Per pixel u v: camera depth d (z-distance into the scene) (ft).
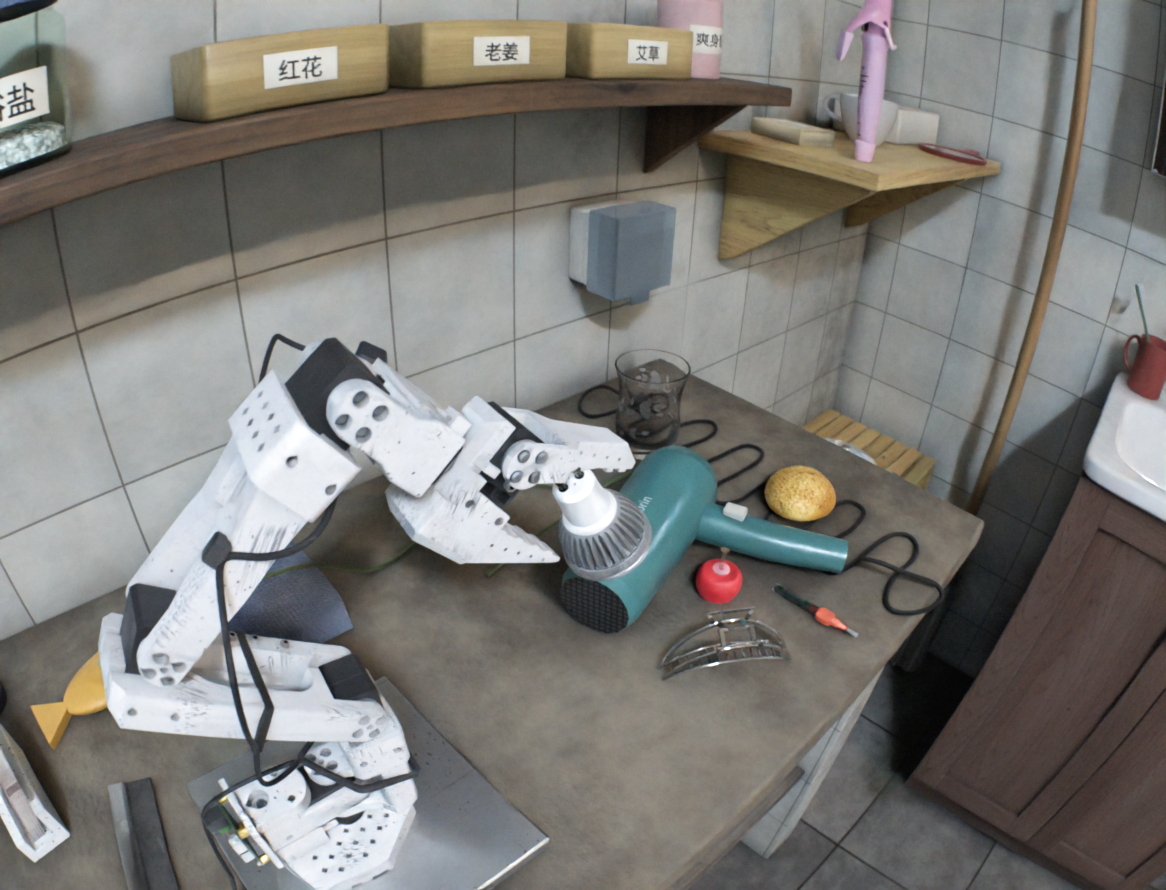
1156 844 2.348
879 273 4.361
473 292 2.375
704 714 1.599
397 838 1.177
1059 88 2.975
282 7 1.487
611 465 1.171
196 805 1.230
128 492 1.731
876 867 3.403
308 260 1.895
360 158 1.870
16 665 1.430
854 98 2.893
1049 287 3.187
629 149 2.590
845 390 4.880
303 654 1.049
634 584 1.744
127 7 1.190
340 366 0.794
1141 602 2.351
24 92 0.858
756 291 3.627
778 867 3.477
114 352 1.563
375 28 1.271
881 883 3.296
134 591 0.796
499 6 1.934
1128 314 3.132
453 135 2.051
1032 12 2.887
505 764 1.456
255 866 1.097
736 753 1.497
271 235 1.779
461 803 1.312
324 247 1.915
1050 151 3.177
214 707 0.820
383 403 0.796
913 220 4.036
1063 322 3.482
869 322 4.548
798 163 2.521
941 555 2.108
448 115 1.418
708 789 1.411
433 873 1.157
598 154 2.495
